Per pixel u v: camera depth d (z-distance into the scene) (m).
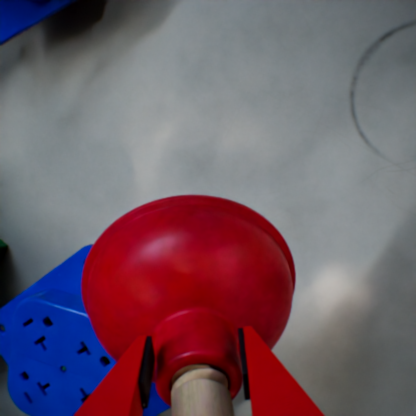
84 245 0.396
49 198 0.399
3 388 0.441
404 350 0.336
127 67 0.363
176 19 0.348
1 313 0.393
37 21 0.345
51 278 0.375
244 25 0.335
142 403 0.212
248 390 0.211
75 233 0.397
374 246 0.332
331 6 0.318
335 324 0.347
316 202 0.338
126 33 0.360
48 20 0.376
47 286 0.376
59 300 0.358
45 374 0.364
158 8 0.350
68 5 0.340
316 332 0.352
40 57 0.383
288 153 0.339
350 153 0.327
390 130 0.318
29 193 0.403
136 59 0.361
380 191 0.325
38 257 0.410
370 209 0.329
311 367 0.356
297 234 0.345
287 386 0.195
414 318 0.331
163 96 0.359
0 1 0.350
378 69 0.315
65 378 0.360
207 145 0.355
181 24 0.347
